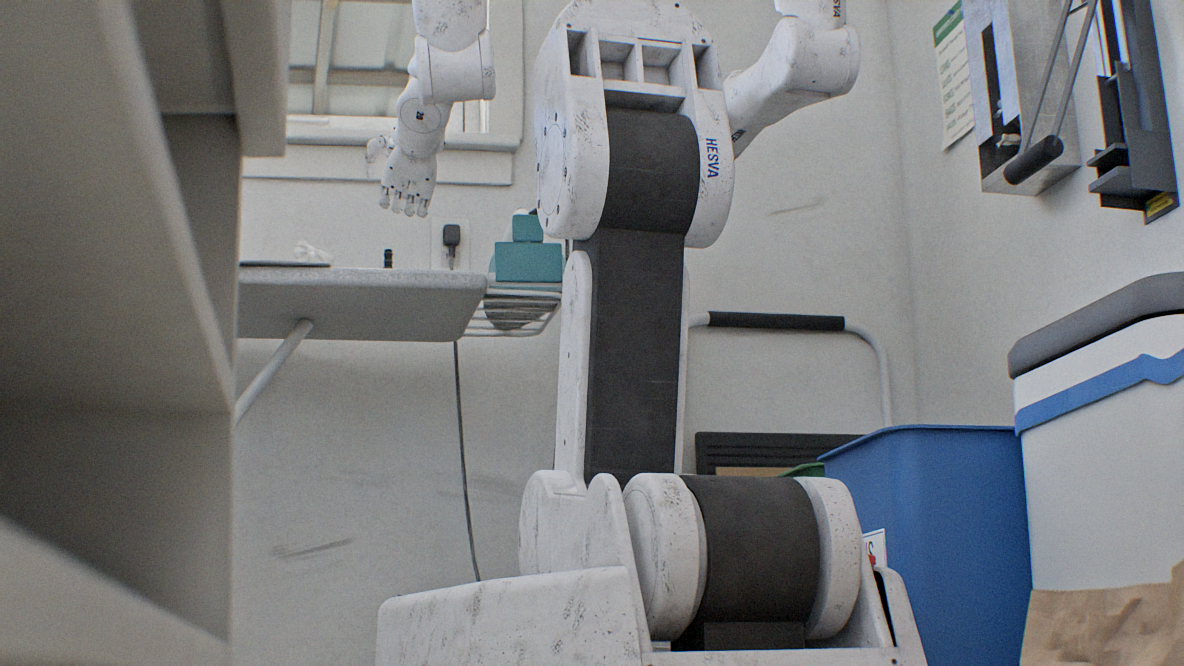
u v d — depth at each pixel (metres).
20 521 0.845
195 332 0.676
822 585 1.458
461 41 1.828
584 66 1.813
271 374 2.464
